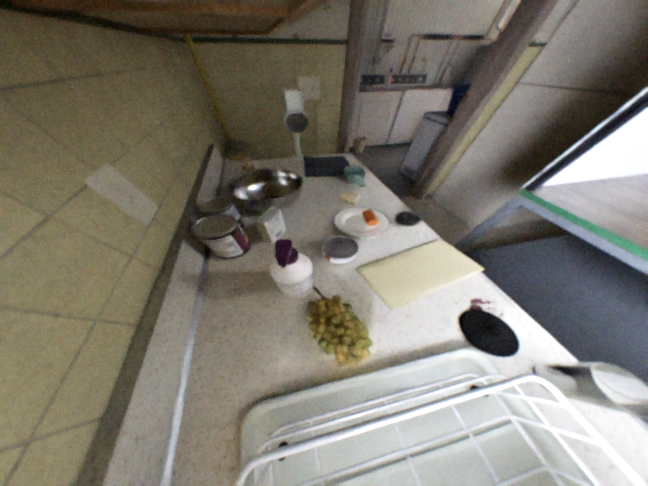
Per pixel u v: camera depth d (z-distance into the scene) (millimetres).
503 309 374
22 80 200
